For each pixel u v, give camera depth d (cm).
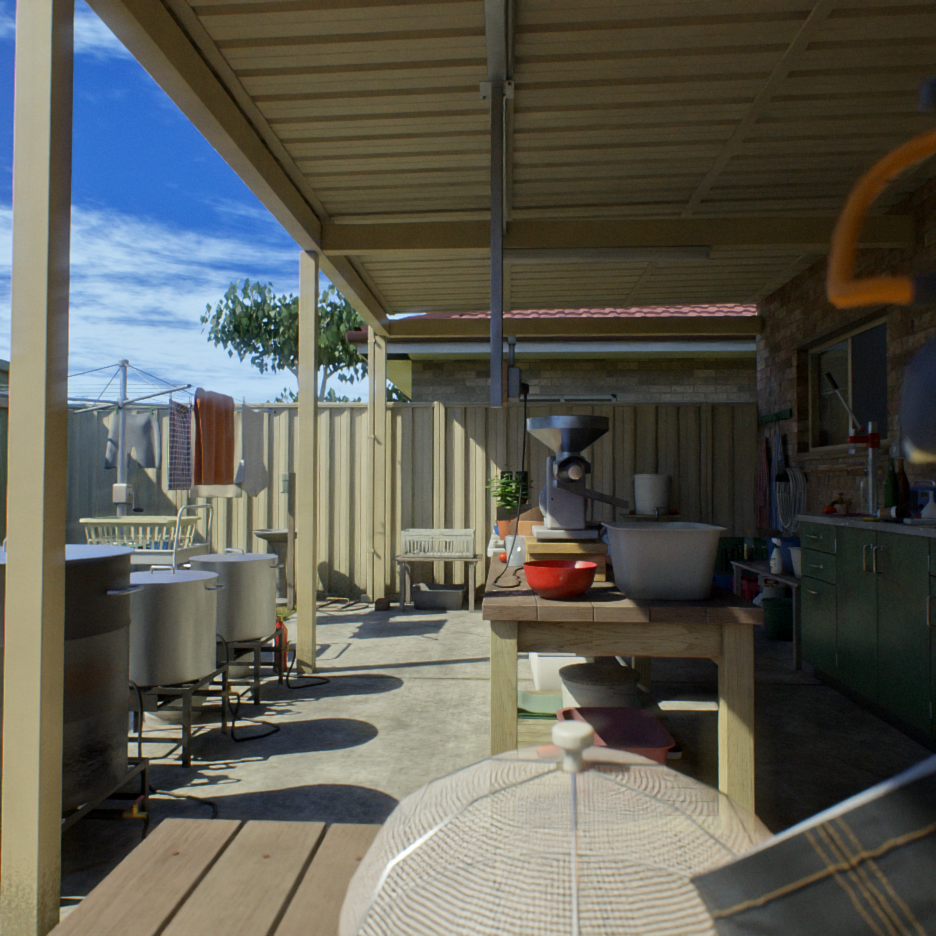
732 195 418.8
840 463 510.7
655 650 195.6
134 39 226.6
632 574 202.6
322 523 698.8
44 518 175.2
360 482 698.5
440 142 347.4
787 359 606.3
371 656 470.0
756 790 266.1
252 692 388.7
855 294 22.3
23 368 176.1
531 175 386.6
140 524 444.9
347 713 353.8
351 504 700.3
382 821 241.1
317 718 346.2
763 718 347.8
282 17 252.7
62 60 181.8
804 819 243.2
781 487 592.9
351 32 261.8
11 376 176.3
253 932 55.8
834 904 33.1
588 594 212.0
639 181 396.9
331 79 291.9
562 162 371.6
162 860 66.4
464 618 602.6
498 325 264.2
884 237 415.5
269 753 301.3
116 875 63.8
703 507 678.2
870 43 275.9
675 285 610.5
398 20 255.5
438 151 360.5
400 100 308.8
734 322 665.6
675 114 324.7
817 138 351.4
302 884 62.5
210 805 252.6
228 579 368.3
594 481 687.6
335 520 699.4
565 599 200.8
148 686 290.5
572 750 50.1
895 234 415.3
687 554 200.1
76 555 211.3
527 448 690.1
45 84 177.6
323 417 701.2
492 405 263.6
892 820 31.4
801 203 433.0
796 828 35.3
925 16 258.3
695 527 228.4
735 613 189.9
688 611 190.7
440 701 373.6
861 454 472.7
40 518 175.0
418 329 680.8
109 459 654.0
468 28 264.4
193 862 66.0
